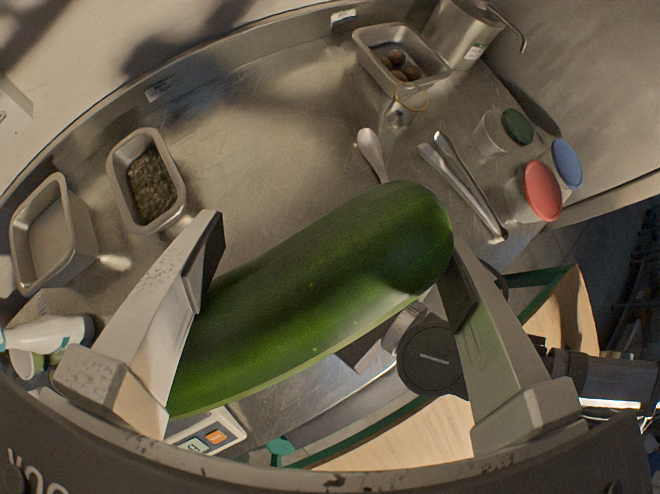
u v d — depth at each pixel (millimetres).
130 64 331
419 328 201
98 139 393
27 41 142
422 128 504
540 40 423
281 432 379
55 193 324
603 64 310
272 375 84
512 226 496
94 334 356
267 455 1101
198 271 77
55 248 325
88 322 346
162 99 430
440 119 516
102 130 384
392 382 1003
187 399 78
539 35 416
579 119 457
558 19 339
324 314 79
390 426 384
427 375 187
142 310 55
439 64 480
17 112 192
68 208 298
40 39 159
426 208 78
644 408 114
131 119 417
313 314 79
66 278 344
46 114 271
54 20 155
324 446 1145
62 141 325
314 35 500
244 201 436
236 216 430
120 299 380
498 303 70
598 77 343
